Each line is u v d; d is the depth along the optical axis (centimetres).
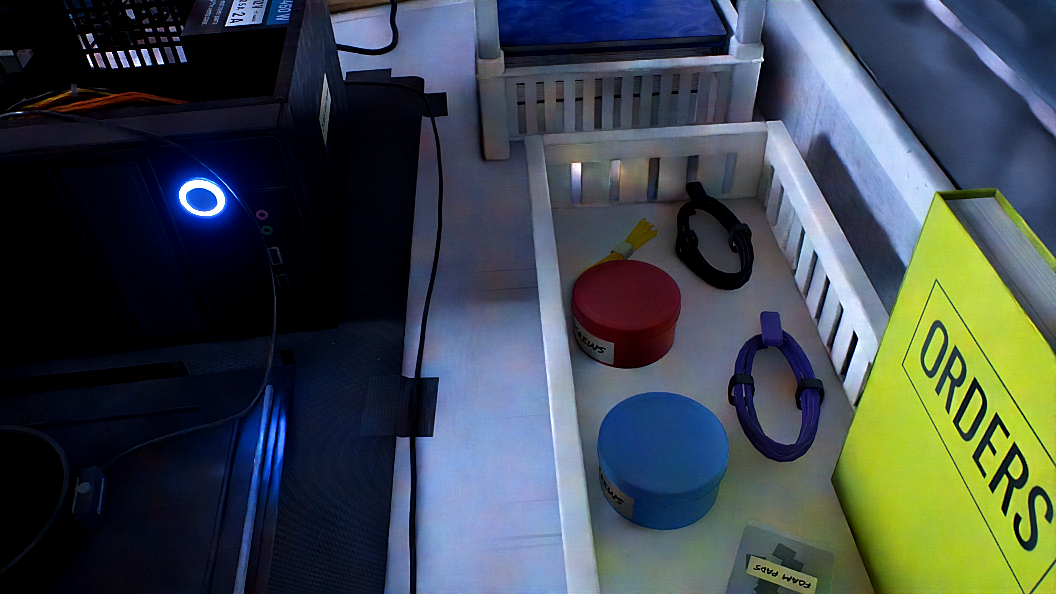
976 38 58.6
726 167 72.0
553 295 49.9
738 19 67.8
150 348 57.1
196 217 50.4
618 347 52.3
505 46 71.5
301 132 53.1
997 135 49.3
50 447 49.4
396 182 71.5
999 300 29.4
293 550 45.4
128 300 54.0
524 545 45.5
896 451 38.4
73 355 56.6
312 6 63.5
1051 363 26.8
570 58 76.1
